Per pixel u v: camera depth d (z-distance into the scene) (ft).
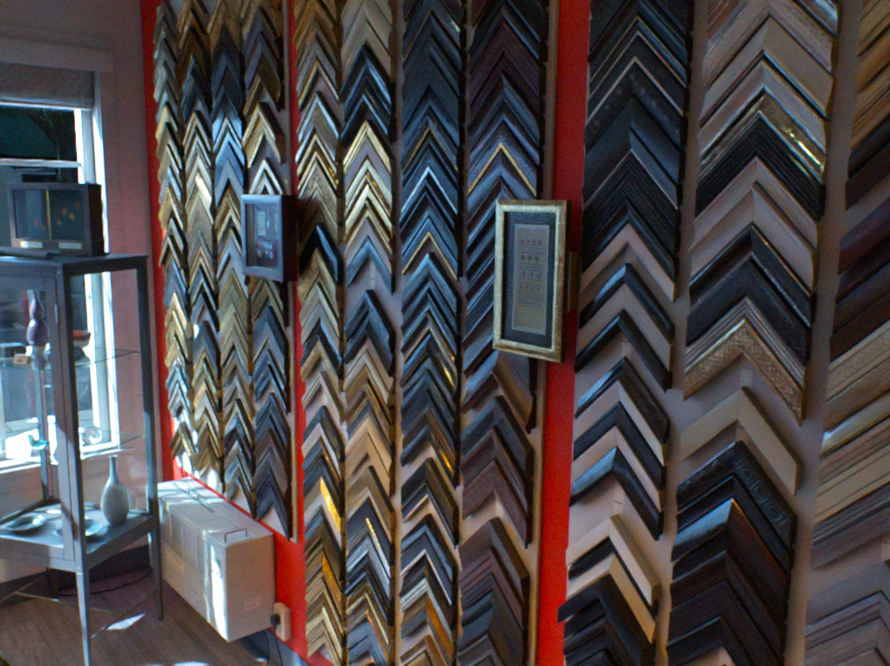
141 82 11.295
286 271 8.000
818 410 4.276
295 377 8.730
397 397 7.240
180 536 10.135
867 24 3.834
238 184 9.101
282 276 7.985
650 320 4.984
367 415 7.554
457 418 6.566
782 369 4.332
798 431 4.372
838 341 4.088
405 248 6.833
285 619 9.324
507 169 5.793
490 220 5.971
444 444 6.675
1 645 10.103
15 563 11.070
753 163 4.349
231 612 9.244
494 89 5.796
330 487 8.164
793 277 4.223
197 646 10.128
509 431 6.005
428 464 6.860
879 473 3.991
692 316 4.729
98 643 10.172
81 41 10.667
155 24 10.798
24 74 10.419
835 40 3.993
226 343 9.775
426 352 6.691
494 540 6.273
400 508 7.226
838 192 4.088
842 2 3.985
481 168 6.002
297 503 8.964
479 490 6.372
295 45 7.859
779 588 4.461
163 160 10.669
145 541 12.234
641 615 5.259
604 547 5.430
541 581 6.089
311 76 7.740
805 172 4.136
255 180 8.817
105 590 11.504
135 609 11.020
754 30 4.301
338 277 7.694
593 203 5.233
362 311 7.415
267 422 9.120
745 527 4.601
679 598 5.009
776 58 4.171
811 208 4.126
